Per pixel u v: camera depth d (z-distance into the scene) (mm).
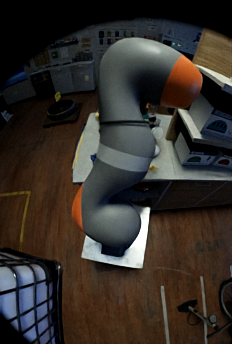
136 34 1587
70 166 1699
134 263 673
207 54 340
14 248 1111
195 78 161
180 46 1689
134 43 121
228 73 413
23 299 512
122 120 196
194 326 1083
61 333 834
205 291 1289
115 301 1133
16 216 1272
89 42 1579
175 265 1388
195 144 753
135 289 1221
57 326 799
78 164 732
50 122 1919
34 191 1458
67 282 1123
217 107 449
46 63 1715
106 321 1016
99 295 1133
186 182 918
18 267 622
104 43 1710
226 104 508
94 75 2410
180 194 1138
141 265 674
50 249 1228
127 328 1013
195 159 806
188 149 734
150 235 1493
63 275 1145
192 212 1697
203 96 487
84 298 1088
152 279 1291
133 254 693
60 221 1380
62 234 1326
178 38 1498
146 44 122
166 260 1400
